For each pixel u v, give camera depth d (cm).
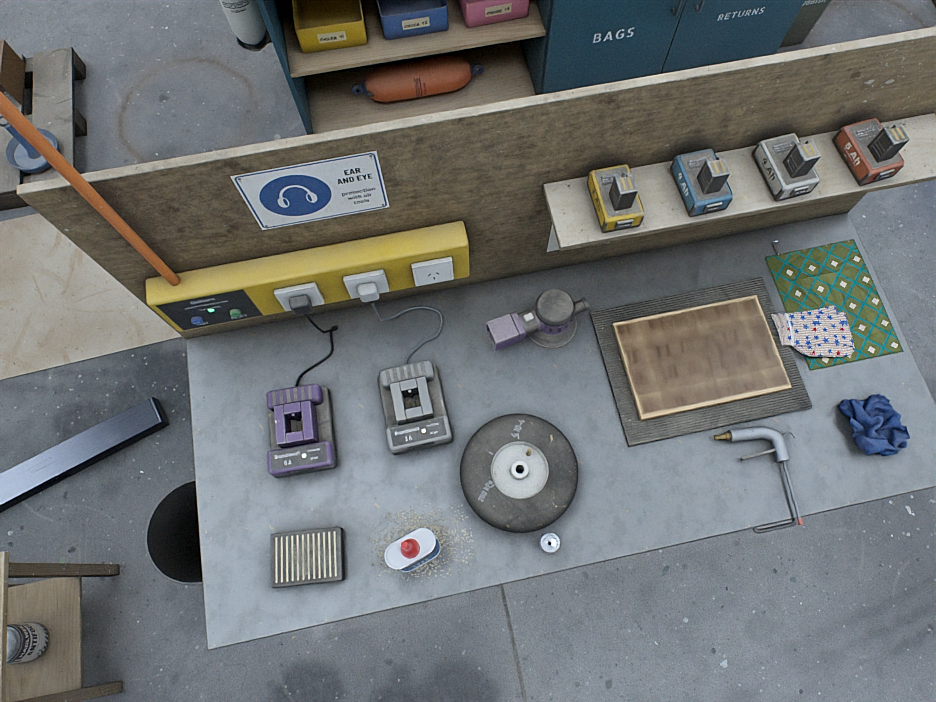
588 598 225.5
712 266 167.0
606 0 236.8
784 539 232.0
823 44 305.2
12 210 275.6
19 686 198.6
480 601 225.1
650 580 227.4
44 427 245.0
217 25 308.6
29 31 307.2
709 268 166.8
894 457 150.9
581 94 108.2
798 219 169.7
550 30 245.0
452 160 116.8
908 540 231.9
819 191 129.1
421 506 147.2
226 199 113.7
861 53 112.9
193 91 295.9
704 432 152.8
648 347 156.6
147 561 229.3
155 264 121.9
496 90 284.0
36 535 232.1
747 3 252.4
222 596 140.9
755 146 132.6
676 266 167.0
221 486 148.6
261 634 138.4
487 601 225.1
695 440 152.2
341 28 235.9
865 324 161.7
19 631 191.8
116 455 241.5
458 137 111.3
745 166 131.0
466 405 154.9
